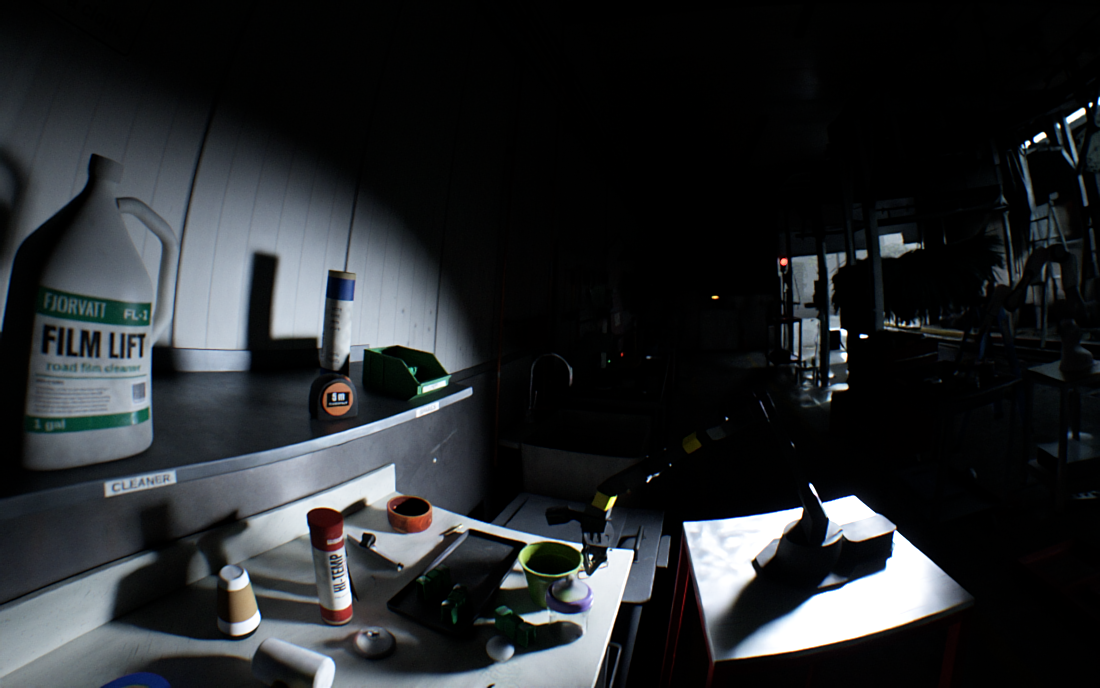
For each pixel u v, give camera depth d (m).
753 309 7.669
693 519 1.649
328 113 0.812
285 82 0.696
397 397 0.595
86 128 0.302
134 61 0.381
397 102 1.060
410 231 1.071
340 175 0.836
